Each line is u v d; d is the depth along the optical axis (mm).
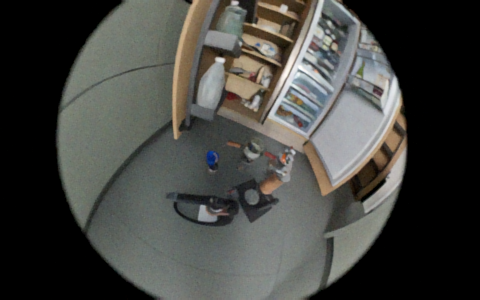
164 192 410
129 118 308
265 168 743
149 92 367
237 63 1130
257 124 1057
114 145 253
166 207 362
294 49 528
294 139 1034
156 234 244
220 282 141
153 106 438
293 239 362
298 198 610
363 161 284
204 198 256
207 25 230
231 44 284
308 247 300
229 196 310
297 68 629
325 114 760
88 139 110
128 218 221
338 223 422
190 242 281
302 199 609
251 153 553
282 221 458
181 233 299
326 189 539
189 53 317
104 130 186
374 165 380
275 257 274
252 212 461
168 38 268
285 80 719
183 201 263
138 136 401
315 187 737
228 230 375
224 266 222
